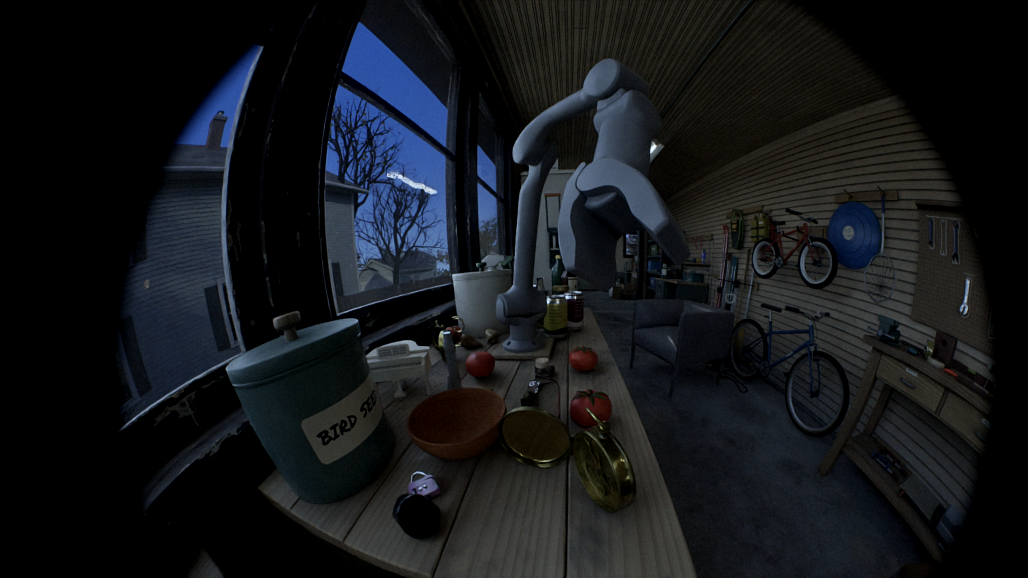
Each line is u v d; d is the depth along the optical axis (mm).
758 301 2203
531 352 568
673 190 3653
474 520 192
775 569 553
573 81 1104
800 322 1598
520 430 256
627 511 200
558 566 153
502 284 710
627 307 5977
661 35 521
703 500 999
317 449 163
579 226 218
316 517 155
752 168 1734
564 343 661
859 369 961
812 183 1053
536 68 947
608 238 253
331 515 164
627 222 222
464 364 542
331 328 206
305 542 242
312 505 166
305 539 244
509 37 619
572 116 282
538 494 224
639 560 152
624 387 425
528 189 411
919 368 314
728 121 1239
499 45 680
